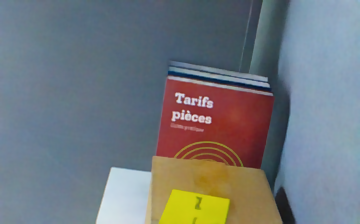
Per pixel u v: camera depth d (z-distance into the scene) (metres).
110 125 1.165
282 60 1.153
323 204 0.757
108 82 1.134
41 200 1.198
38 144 1.156
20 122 1.134
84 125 1.157
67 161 1.178
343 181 0.692
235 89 0.985
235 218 0.808
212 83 0.987
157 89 1.155
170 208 0.640
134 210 1.025
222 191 0.872
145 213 0.961
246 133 1.007
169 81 0.953
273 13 1.330
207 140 1.000
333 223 0.707
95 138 1.170
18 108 1.124
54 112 1.138
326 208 0.742
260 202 0.871
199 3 1.108
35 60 1.097
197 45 1.136
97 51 1.110
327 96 0.808
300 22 1.041
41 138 1.152
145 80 1.144
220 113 0.986
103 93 1.140
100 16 1.088
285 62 1.122
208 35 1.133
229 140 1.006
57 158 1.172
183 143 0.995
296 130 0.958
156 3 1.096
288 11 1.162
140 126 1.176
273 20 1.318
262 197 0.887
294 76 1.028
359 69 0.692
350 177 0.670
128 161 1.198
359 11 0.722
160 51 1.129
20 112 1.128
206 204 0.666
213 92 0.971
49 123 1.144
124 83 1.140
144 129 1.180
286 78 1.092
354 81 0.704
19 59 1.092
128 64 1.128
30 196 1.192
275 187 1.055
